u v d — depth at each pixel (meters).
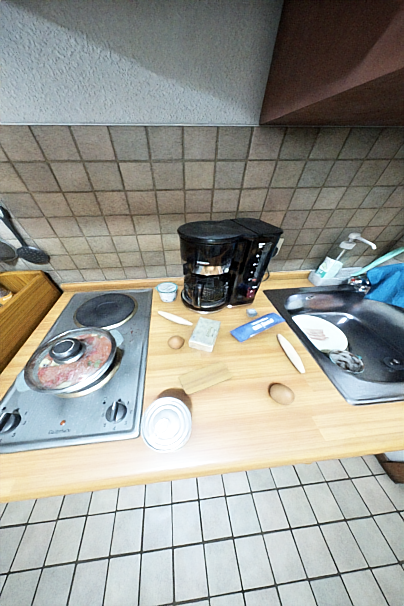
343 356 0.539
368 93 0.217
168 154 0.422
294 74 0.281
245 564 0.613
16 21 0.282
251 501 0.727
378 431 0.332
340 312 0.758
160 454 0.307
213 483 0.768
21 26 0.286
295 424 0.341
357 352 0.614
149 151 0.415
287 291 0.688
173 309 0.611
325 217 0.581
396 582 0.585
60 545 0.646
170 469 0.293
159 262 0.657
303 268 0.749
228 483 0.768
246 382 0.407
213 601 0.562
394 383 0.401
